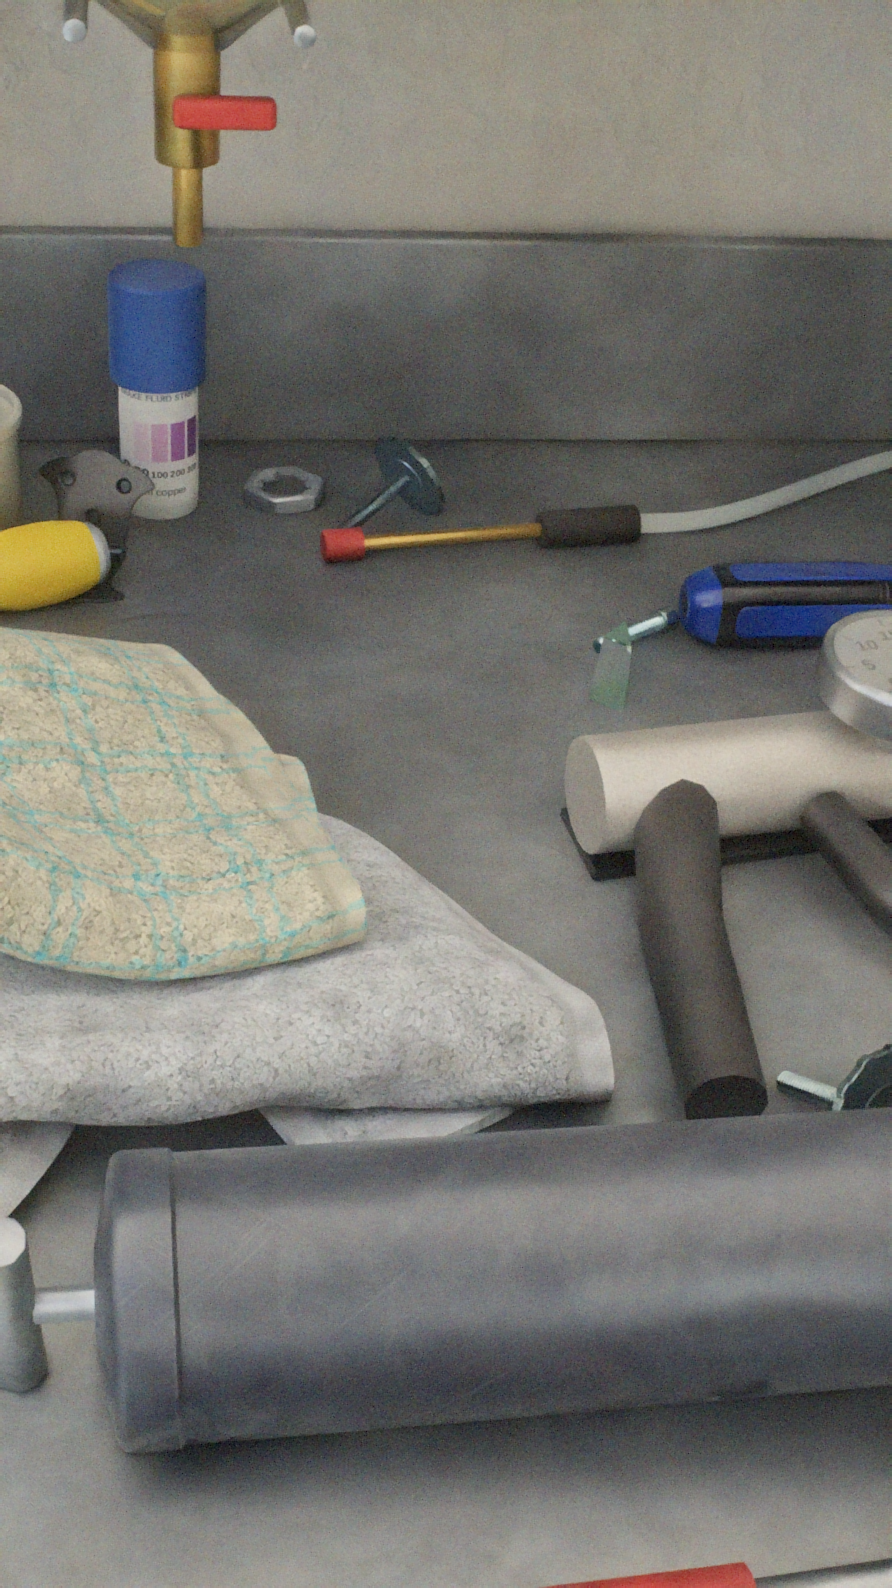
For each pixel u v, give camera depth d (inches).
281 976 19.60
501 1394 15.54
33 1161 18.26
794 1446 16.69
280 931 19.53
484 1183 15.71
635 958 22.11
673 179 32.11
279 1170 15.73
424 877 23.13
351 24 29.99
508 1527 15.85
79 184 30.78
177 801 21.26
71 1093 17.84
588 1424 16.75
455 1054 19.12
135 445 29.76
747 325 33.09
